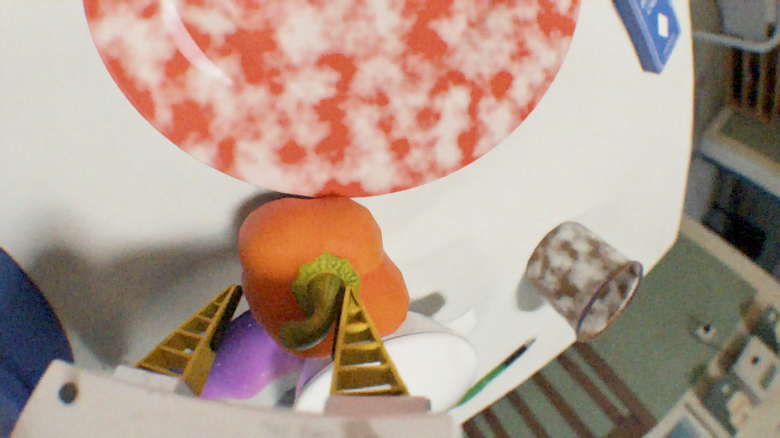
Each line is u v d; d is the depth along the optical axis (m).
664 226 0.418
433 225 0.246
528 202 0.272
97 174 0.149
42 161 0.131
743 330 0.940
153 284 0.191
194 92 0.134
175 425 0.054
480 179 0.242
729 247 1.222
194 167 0.170
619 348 1.272
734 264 1.153
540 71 0.188
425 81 0.182
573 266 0.266
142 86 0.122
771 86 1.336
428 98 0.181
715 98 1.665
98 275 0.173
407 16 0.165
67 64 0.117
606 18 0.212
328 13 0.151
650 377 1.103
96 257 0.168
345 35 0.160
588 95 0.242
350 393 0.087
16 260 0.143
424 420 0.058
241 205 0.190
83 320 0.181
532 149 0.246
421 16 0.167
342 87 0.171
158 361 0.099
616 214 0.338
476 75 0.182
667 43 0.223
